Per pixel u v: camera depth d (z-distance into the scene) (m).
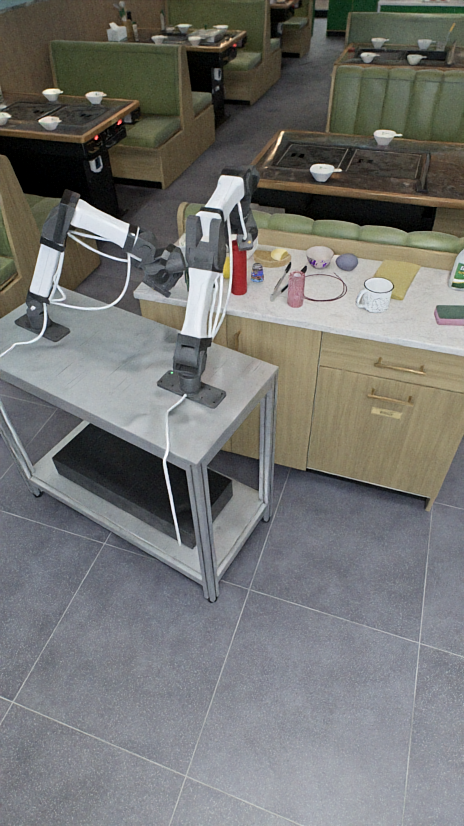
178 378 1.497
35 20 4.266
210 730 1.582
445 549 1.981
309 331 1.657
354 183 2.566
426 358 1.580
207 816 1.436
